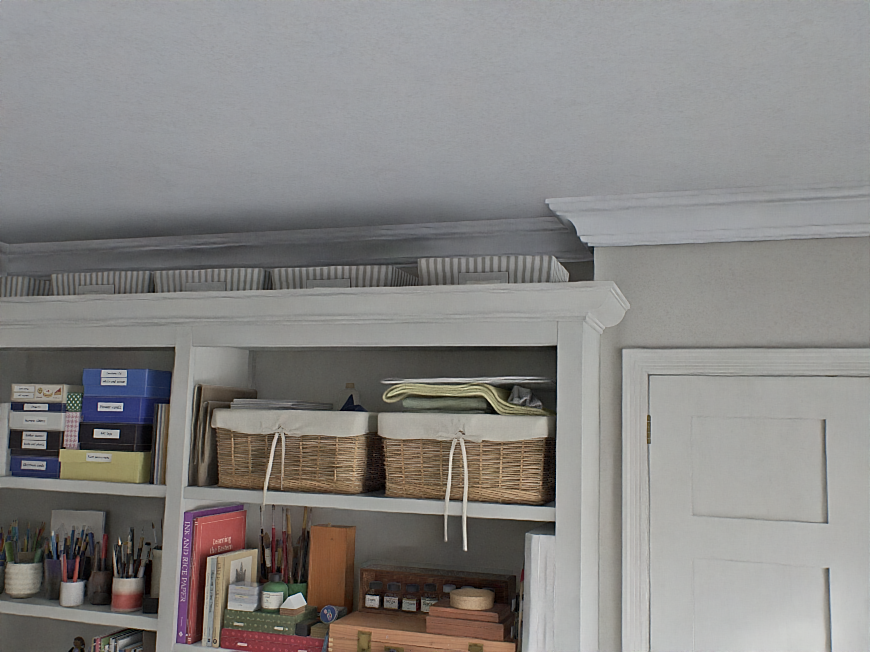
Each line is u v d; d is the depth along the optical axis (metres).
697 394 1.891
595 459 1.892
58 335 2.147
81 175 1.865
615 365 1.954
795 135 1.496
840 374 1.806
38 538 2.319
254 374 2.298
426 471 1.831
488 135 1.538
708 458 1.879
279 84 1.331
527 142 1.570
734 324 1.885
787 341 1.847
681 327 1.919
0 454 2.180
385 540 2.132
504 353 2.096
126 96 1.398
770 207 1.837
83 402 2.127
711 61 1.206
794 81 1.267
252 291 1.907
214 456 2.033
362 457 1.907
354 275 1.959
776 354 1.830
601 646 1.889
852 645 1.738
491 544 2.048
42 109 1.468
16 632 2.441
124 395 2.095
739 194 1.828
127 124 1.532
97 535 2.313
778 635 1.793
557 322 1.756
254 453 1.959
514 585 1.914
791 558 1.792
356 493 1.894
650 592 1.871
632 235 1.951
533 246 2.188
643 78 1.271
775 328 1.857
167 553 1.972
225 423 1.980
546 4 1.057
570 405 1.726
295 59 1.237
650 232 1.933
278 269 2.024
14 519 2.492
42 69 1.298
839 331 1.817
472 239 2.224
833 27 1.096
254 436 1.960
